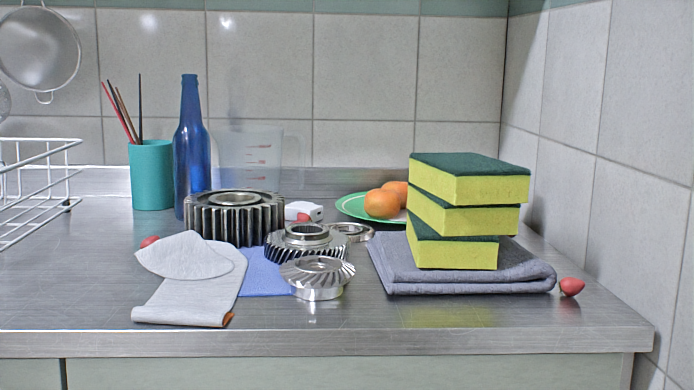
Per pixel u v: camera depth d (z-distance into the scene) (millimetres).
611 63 737
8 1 1071
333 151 1160
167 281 704
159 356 593
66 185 1013
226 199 917
